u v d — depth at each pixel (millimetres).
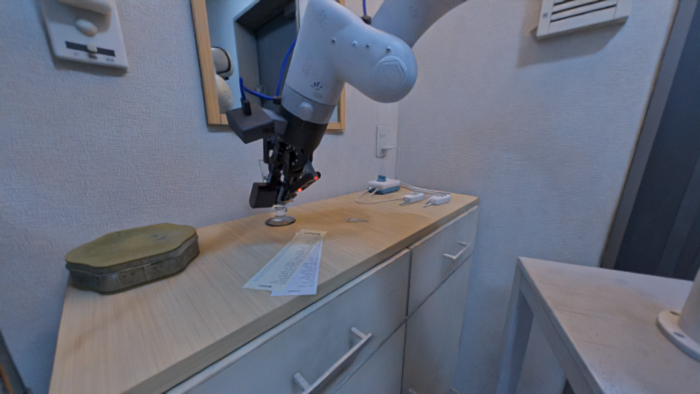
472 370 988
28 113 347
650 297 365
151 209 469
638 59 556
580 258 691
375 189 831
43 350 398
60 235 389
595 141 628
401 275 480
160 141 460
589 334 295
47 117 359
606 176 625
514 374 515
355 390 427
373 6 801
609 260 644
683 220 647
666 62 526
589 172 646
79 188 395
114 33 381
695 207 630
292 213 628
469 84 806
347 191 868
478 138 817
